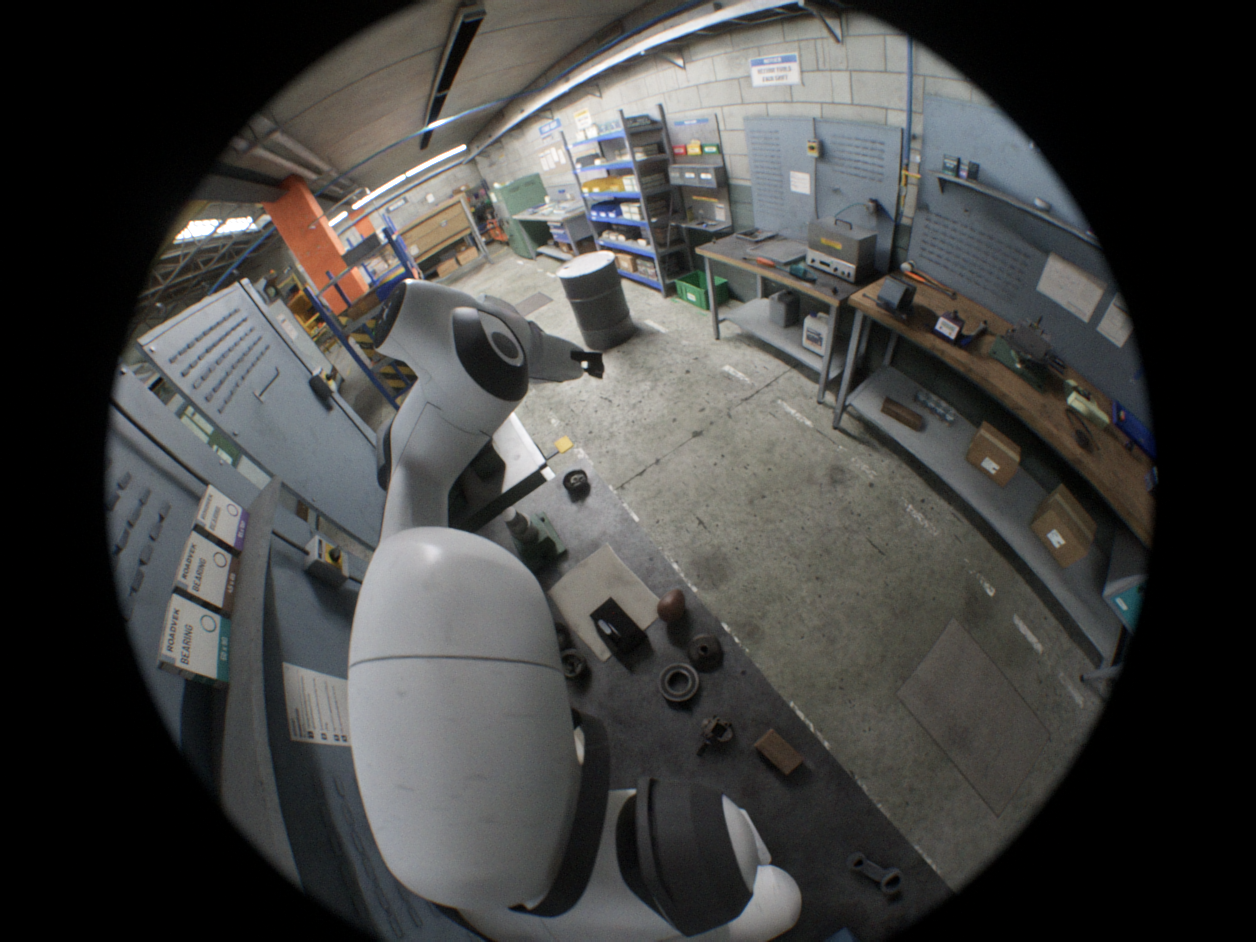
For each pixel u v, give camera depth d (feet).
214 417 1.354
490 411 0.931
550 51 5.072
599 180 9.025
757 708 1.991
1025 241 2.126
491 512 3.925
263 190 3.398
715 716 1.960
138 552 0.536
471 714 0.318
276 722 0.904
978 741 2.570
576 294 8.058
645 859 0.296
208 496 0.972
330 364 14.151
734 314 8.230
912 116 2.256
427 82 4.174
